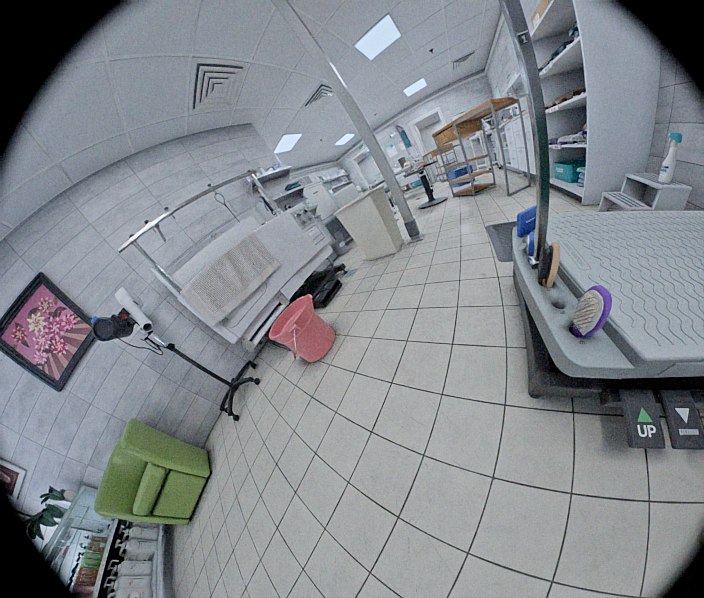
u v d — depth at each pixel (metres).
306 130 1.962
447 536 0.202
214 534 0.335
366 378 0.683
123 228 0.469
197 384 1.072
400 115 2.752
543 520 0.126
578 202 0.583
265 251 1.020
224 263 0.800
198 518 0.425
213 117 0.666
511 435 0.294
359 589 0.149
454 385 0.477
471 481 0.273
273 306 1.128
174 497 0.404
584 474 0.131
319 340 0.887
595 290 0.117
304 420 0.682
